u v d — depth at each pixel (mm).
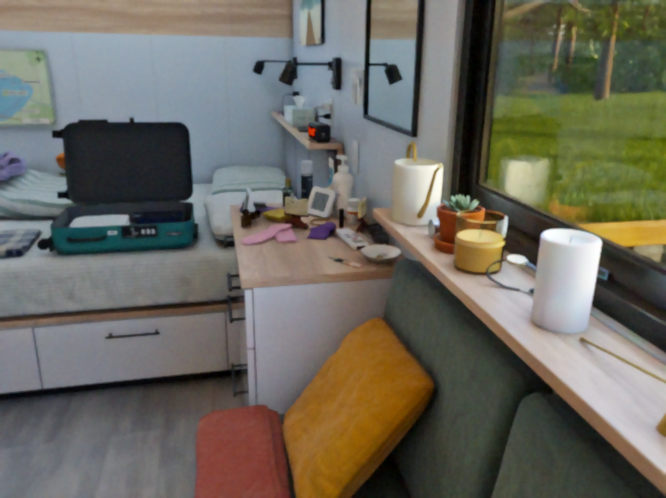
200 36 3264
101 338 2236
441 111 1266
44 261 2154
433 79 1302
